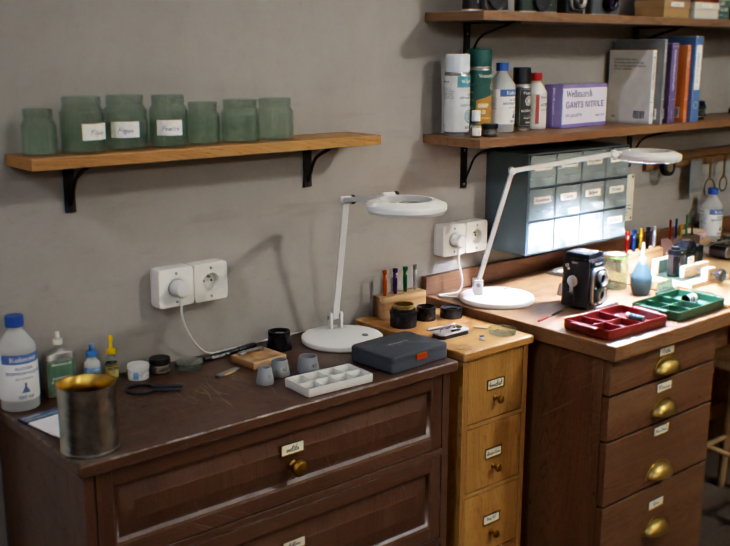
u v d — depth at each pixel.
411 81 2.463
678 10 2.888
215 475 1.804
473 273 2.701
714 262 2.993
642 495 2.378
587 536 2.318
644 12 2.883
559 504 2.370
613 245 3.102
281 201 2.268
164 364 2.054
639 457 2.339
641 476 2.360
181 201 2.098
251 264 2.244
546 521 2.411
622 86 2.916
